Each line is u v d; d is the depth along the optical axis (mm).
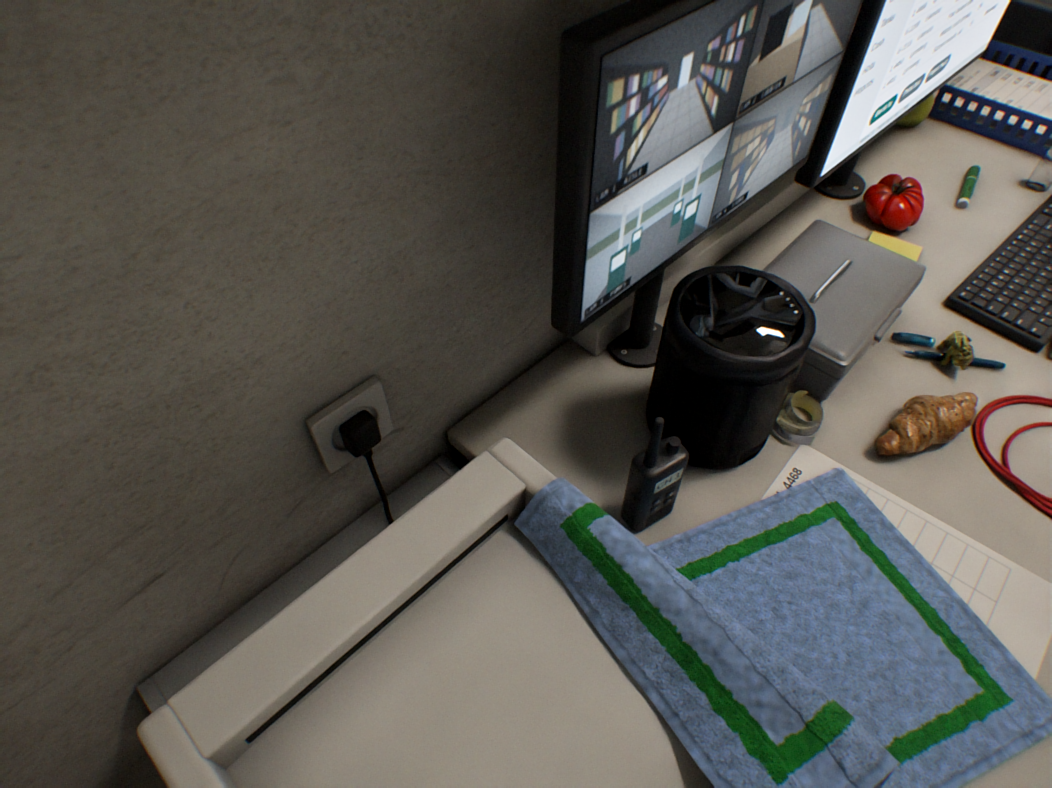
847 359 819
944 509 778
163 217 452
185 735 472
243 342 556
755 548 743
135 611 641
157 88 406
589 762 494
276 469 672
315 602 532
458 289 719
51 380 459
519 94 624
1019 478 792
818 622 691
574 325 650
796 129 765
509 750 500
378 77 509
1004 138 1260
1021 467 814
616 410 872
